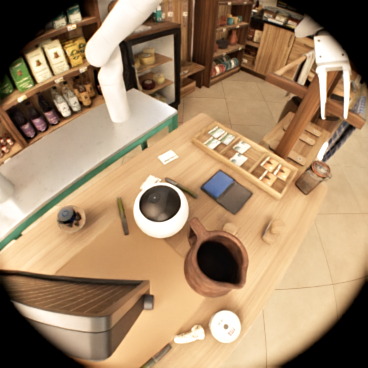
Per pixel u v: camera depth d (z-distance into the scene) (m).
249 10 2.291
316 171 0.536
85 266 0.474
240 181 0.645
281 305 1.132
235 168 0.657
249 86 2.804
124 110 0.755
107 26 0.465
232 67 2.895
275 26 2.255
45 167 0.639
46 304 0.196
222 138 0.750
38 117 1.308
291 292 1.177
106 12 1.434
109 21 0.453
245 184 0.638
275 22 2.240
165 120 0.816
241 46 2.685
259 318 1.092
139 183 0.635
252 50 3.036
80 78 1.643
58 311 0.151
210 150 0.697
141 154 0.714
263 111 2.405
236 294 0.442
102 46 0.515
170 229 0.444
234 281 0.336
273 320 1.080
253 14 2.518
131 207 0.581
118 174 0.656
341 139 0.702
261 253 0.502
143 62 1.633
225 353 0.366
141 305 0.295
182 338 0.371
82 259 0.484
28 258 0.475
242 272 0.312
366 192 1.666
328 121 1.293
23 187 0.586
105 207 0.579
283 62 2.511
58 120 1.461
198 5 1.977
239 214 0.571
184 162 0.693
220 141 0.746
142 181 0.640
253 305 0.426
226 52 2.492
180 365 0.351
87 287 0.337
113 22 0.450
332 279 1.210
